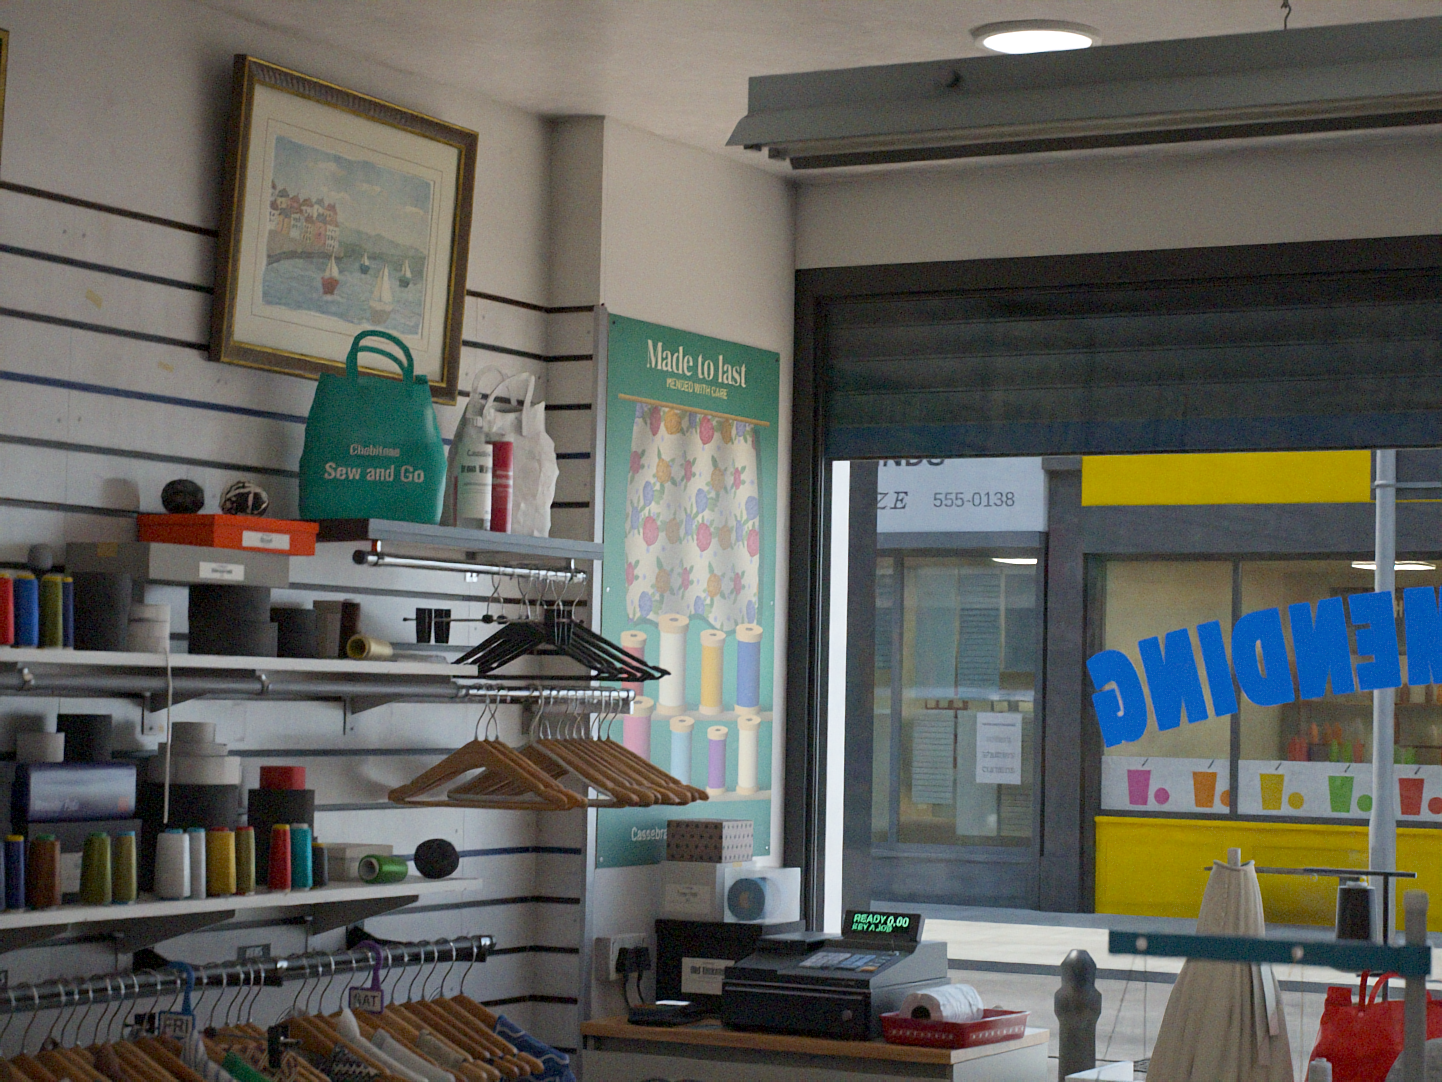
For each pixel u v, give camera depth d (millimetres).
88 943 5011
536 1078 5403
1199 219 6537
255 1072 4749
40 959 4908
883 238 6891
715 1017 6212
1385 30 3709
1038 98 3884
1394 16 5211
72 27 4992
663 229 6460
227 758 5078
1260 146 6439
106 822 4826
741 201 6769
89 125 5027
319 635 5485
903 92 4012
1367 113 3782
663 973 6330
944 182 6827
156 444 5173
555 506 6266
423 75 5877
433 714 5903
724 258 6697
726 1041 5948
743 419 6763
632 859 6320
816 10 5257
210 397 5303
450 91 5970
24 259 4886
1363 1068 5811
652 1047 6081
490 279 6092
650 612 6393
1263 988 5901
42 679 4561
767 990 5953
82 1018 4568
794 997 5924
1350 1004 5908
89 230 5025
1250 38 3790
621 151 6308
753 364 6806
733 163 6737
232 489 5237
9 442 4852
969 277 6779
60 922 4590
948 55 5600
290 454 5504
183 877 4864
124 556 4893
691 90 5971
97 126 5045
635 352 6346
